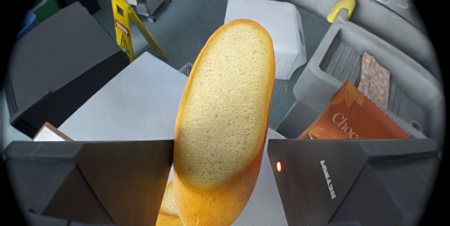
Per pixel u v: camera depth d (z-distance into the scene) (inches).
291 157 3.50
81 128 12.37
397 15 32.70
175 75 14.70
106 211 2.01
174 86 14.24
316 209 2.50
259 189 11.23
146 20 79.76
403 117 26.79
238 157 4.52
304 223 2.86
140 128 12.60
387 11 32.90
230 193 4.41
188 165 4.68
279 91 65.89
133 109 13.21
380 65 28.86
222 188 4.35
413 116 27.39
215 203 4.39
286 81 68.02
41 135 11.78
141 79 14.39
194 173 4.60
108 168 2.10
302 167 3.01
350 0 31.83
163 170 4.22
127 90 13.89
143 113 13.11
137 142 2.91
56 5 64.89
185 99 5.25
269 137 12.75
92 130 12.35
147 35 59.70
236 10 63.06
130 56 58.56
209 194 4.36
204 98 5.16
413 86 27.56
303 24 83.53
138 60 15.23
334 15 32.97
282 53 57.00
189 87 5.35
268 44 5.28
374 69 28.19
